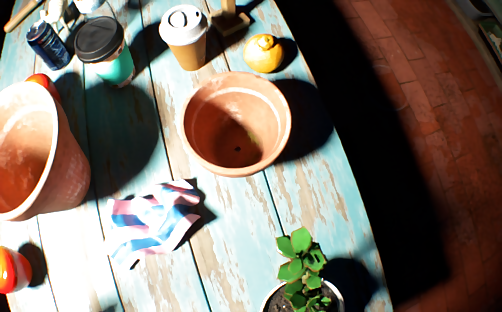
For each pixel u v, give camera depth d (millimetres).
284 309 358
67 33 599
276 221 473
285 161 501
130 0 620
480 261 1109
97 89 549
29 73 572
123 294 439
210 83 408
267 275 449
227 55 563
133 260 446
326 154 503
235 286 444
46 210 375
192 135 411
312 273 235
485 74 1431
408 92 1381
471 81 1411
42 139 464
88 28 436
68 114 535
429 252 1148
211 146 491
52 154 321
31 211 317
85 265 452
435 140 1302
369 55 1444
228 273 451
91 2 456
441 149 1289
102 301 434
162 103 536
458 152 1283
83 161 452
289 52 563
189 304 436
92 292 438
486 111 1353
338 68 1420
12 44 607
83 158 456
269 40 481
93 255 458
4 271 357
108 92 546
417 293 1095
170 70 556
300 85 542
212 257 458
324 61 1430
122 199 486
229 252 460
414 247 1159
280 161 501
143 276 449
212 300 438
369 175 1262
